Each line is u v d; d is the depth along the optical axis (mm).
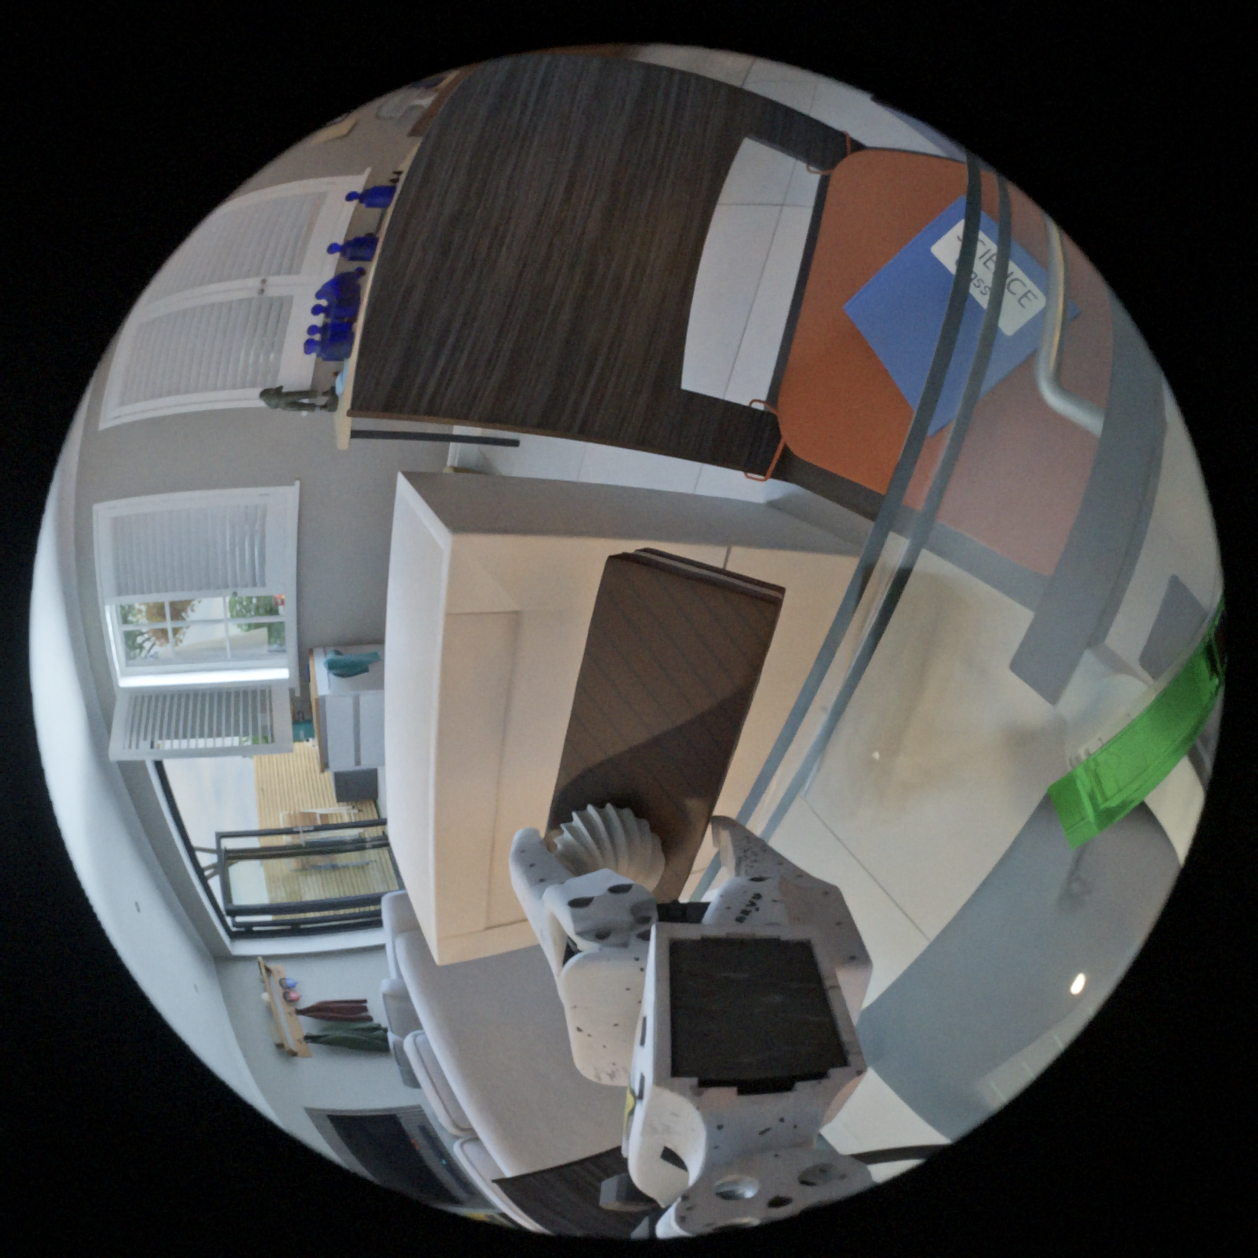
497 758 766
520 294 475
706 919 114
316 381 2265
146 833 2891
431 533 678
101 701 2317
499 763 780
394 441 2637
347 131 1381
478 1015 1461
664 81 350
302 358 2165
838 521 1097
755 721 1024
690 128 408
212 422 2073
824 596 959
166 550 2242
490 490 834
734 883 127
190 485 2164
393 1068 3735
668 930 93
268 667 3122
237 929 4192
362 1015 4034
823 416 526
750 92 363
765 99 372
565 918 118
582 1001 105
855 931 114
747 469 594
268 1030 3471
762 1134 52
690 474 1473
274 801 6153
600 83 345
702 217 484
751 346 1248
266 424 2243
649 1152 63
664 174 446
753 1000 76
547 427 517
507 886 901
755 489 1284
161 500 2100
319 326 2092
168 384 1819
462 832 793
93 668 2201
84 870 1387
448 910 851
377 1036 3844
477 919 894
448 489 795
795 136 418
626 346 524
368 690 2834
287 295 1939
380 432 2071
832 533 1113
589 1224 292
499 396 496
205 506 2272
